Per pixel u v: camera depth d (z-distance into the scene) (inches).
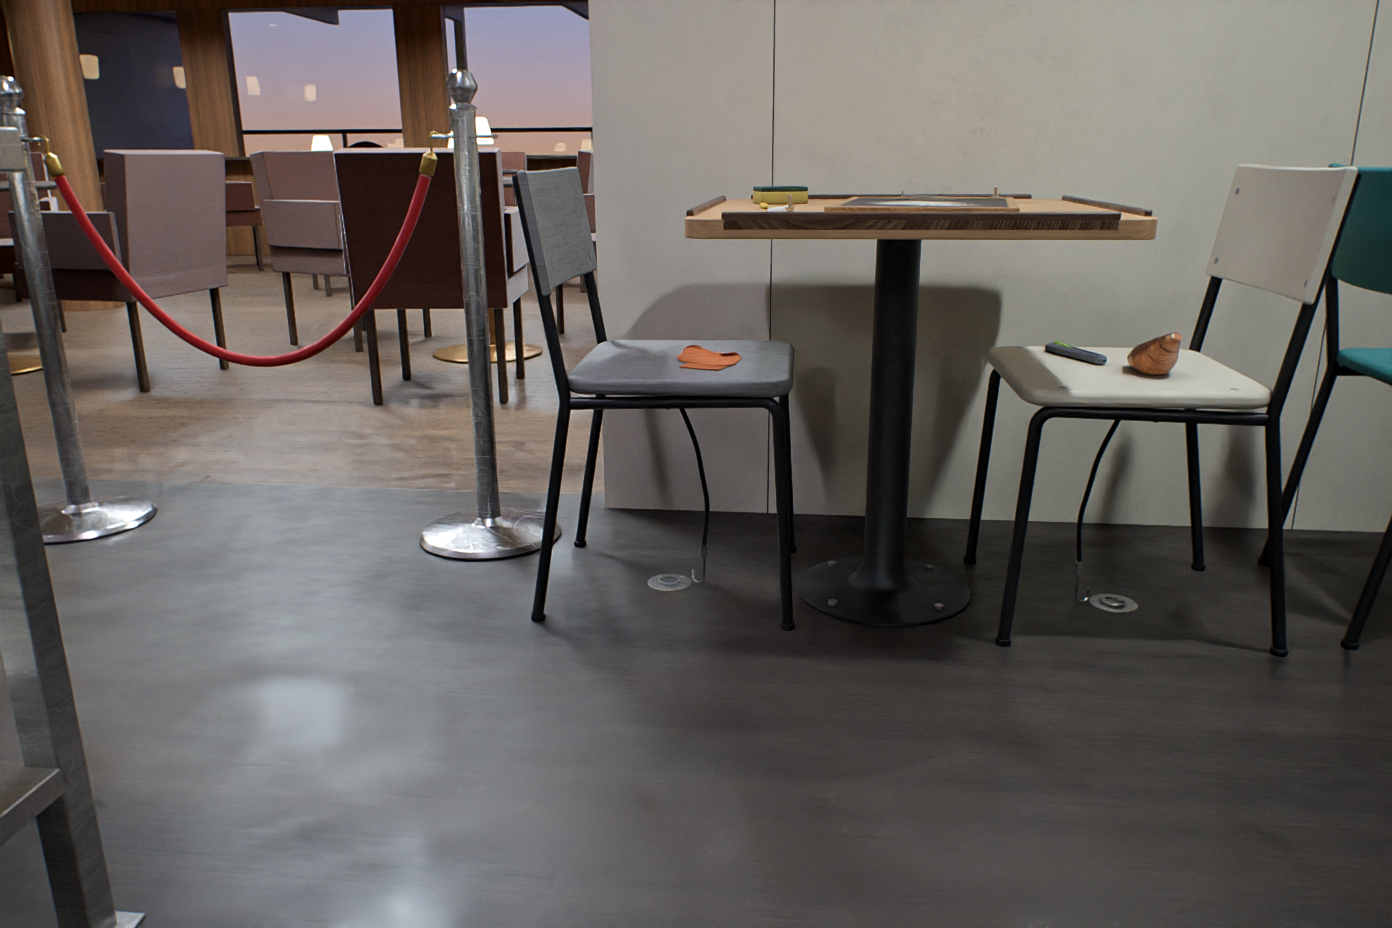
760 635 74.97
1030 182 89.55
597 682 68.44
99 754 60.52
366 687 67.97
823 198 87.57
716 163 92.01
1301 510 94.79
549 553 76.04
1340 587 82.62
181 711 65.16
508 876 50.09
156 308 92.15
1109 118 87.46
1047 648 72.76
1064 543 92.24
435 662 71.26
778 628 76.06
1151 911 47.53
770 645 73.44
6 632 41.28
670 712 64.71
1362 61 84.20
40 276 92.06
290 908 48.04
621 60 90.49
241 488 108.85
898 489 78.70
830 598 79.96
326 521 98.88
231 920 47.31
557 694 66.95
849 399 96.56
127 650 73.26
